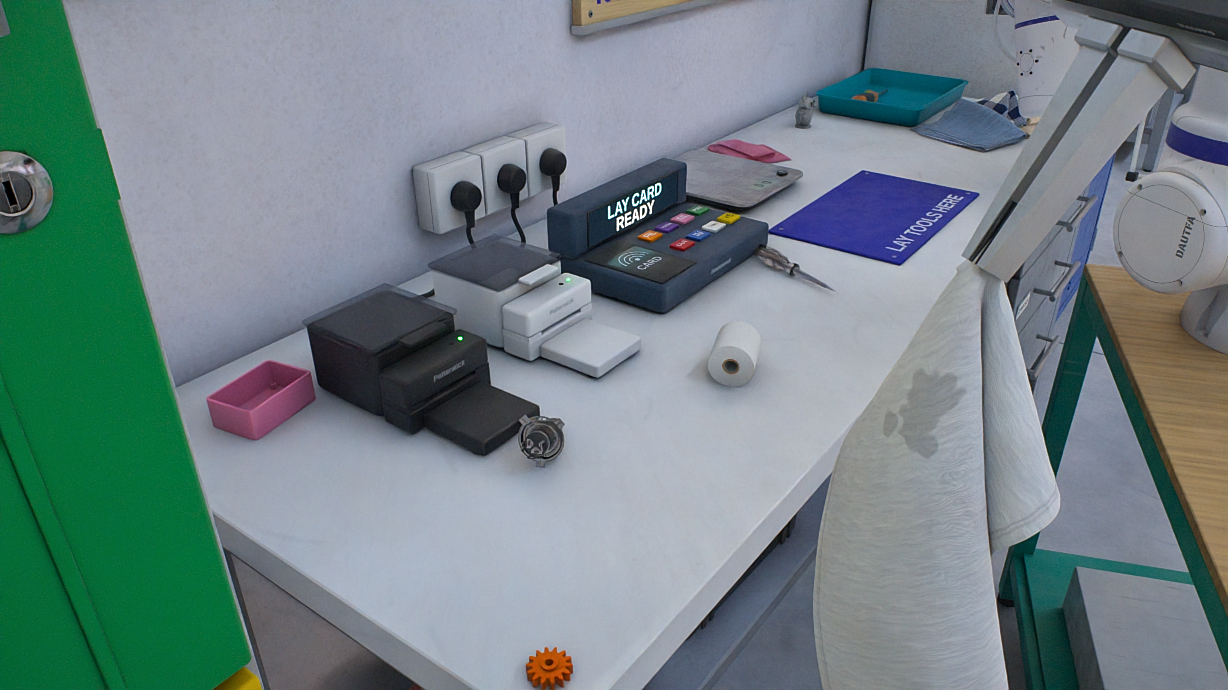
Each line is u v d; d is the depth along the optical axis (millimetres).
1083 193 1848
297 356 998
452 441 854
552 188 1288
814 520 1818
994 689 478
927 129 1743
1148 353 1261
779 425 873
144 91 839
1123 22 383
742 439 853
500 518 756
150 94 845
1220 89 1048
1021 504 433
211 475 810
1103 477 2250
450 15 1111
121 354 398
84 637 422
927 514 449
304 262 1042
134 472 419
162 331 924
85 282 376
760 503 770
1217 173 1066
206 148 906
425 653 630
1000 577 1948
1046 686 1510
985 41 1995
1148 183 1136
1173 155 1111
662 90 1532
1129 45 372
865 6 2111
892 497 461
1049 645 1588
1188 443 1071
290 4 934
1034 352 1924
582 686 604
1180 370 1220
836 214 1351
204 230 930
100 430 400
